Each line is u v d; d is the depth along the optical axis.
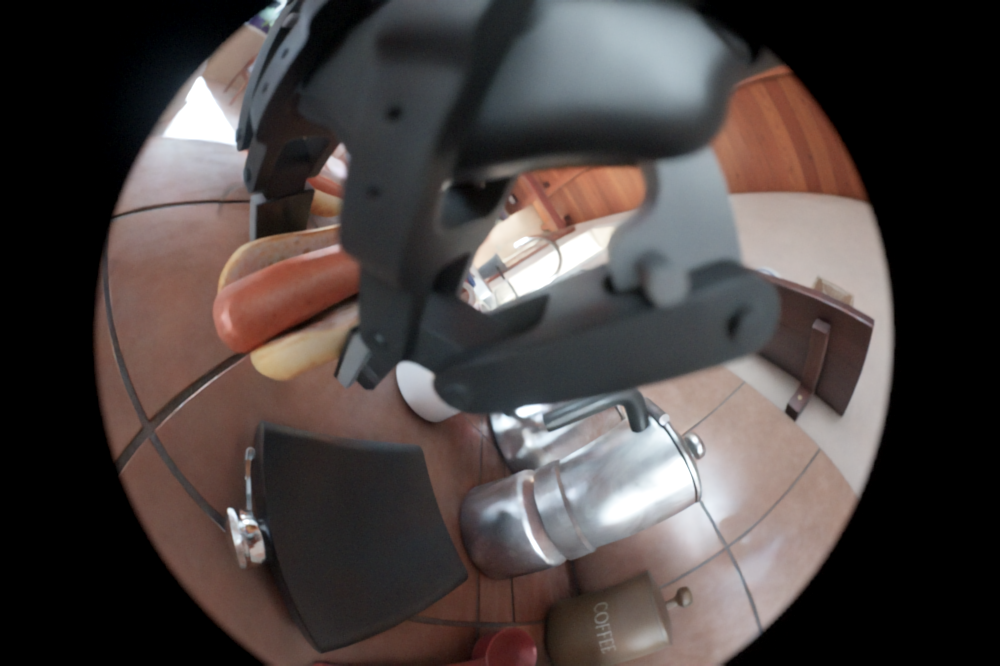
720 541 0.121
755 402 0.217
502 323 0.055
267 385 0.079
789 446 0.123
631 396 0.121
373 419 0.136
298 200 0.051
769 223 0.431
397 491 0.096
